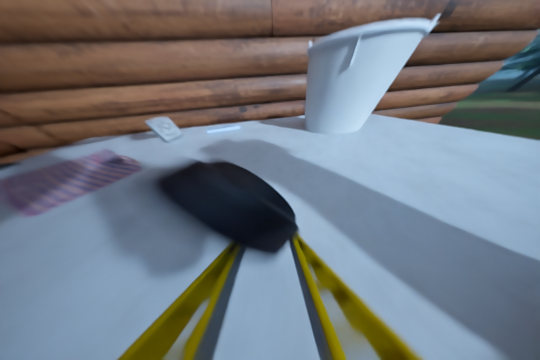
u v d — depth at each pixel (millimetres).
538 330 85
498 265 116
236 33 508
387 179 227
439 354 81
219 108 735
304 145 388
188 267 131
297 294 109
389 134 417
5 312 112
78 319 105
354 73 298
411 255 127
